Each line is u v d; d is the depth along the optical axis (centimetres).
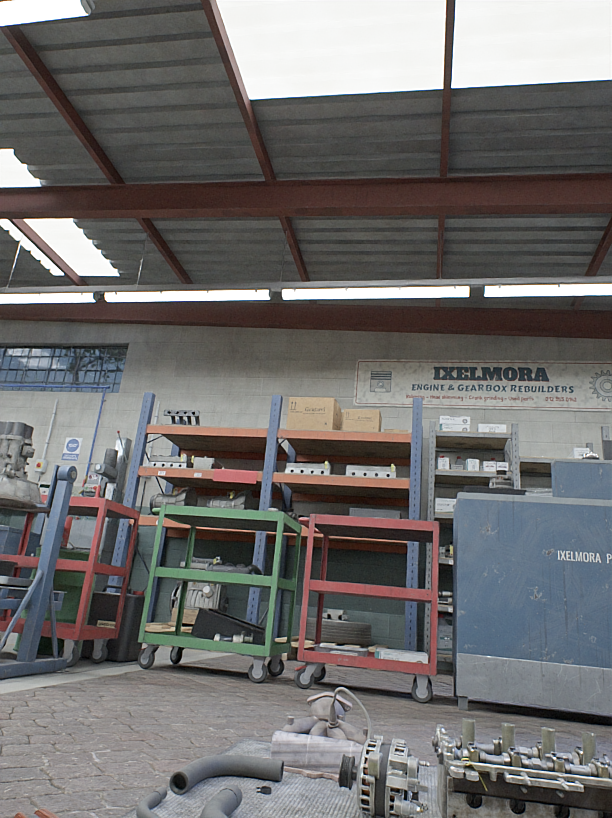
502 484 305.9
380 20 327.7
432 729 213.8
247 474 491.8
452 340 588.7
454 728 220.0
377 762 106.7
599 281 433.1
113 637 317.2
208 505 518.0
